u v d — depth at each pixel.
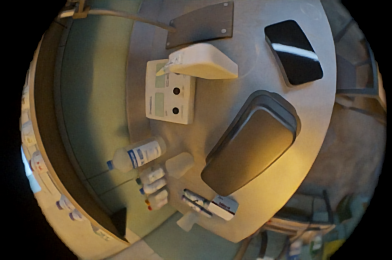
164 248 0.485
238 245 0.552
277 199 0.212
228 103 0.242
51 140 0.078
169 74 0.253
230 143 0.184
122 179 0.394
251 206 0.263
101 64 0.227
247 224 0.286
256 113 0.149
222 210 0.264
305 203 0.642
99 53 0.203
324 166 0.620
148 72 0.262
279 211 0.847
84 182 0.222
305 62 0.108
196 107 0.295
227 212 0.255
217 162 0.209
